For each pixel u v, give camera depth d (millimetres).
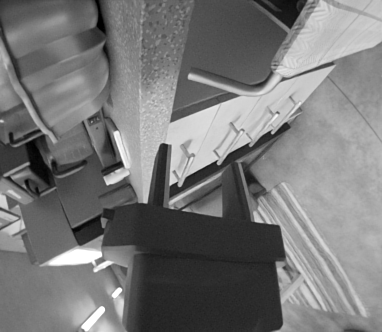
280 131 921
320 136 943
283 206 1402
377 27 165
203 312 81
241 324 81
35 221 544
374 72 595
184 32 141
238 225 114
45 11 117
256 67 460
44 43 132
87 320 2305
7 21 101
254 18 603
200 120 392
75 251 581
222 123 473
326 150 944
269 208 1553
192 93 375
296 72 157
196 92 378
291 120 995
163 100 203
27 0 105
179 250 93
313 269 1352
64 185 617
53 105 168
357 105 715
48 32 128
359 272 979
